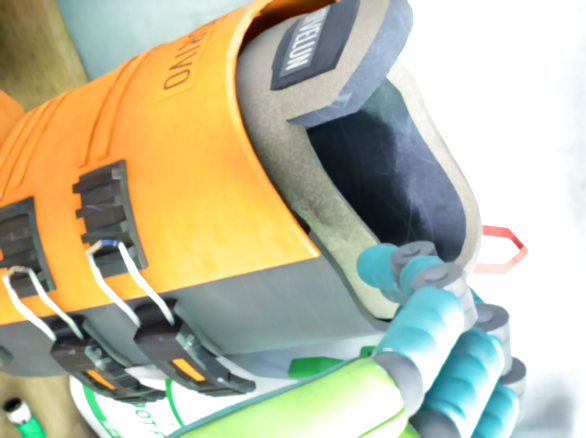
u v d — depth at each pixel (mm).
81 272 375
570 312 636
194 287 362
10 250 387
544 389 689
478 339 231
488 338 232
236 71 340
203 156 322
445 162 402
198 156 323
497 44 533
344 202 323
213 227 329
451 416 207
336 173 428
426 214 406
